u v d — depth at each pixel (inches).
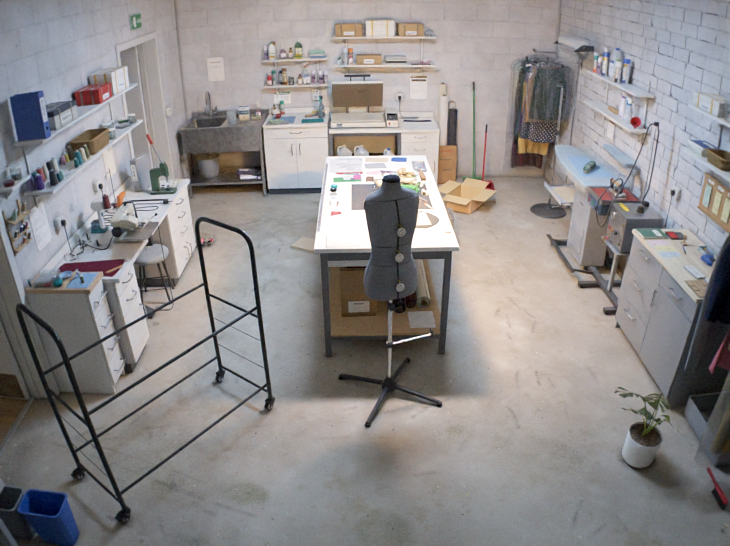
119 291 146.43
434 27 260.99
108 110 186.21
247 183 273.30
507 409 143.96
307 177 272.90
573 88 249.22
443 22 259.80
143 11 213.41
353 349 168.28
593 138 230.52
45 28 138.79
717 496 110.95
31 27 131.34
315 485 123.46
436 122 283.75
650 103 178.11
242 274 208.75
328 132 270.16
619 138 205.29
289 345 170.31
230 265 214.98
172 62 255.02
